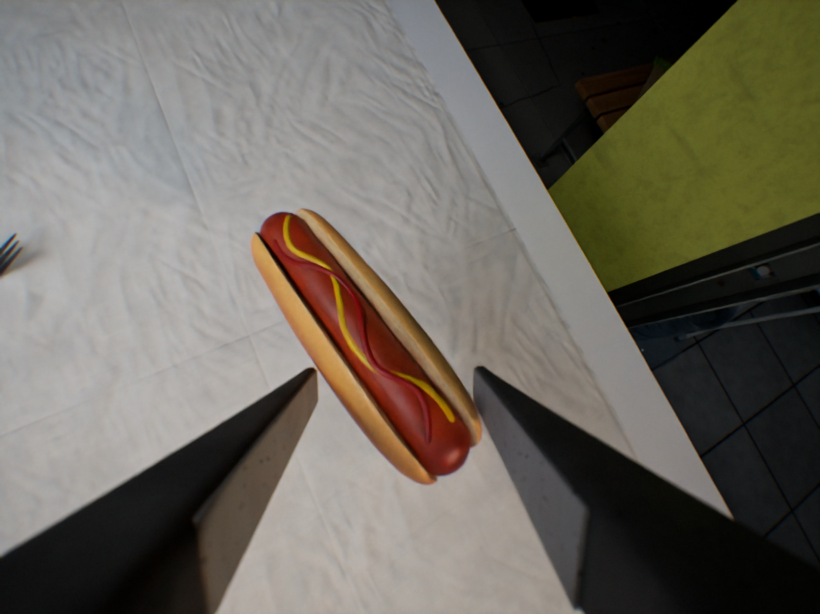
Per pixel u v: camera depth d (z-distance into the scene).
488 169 0.477
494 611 0.340
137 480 0.066
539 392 0.407
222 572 0.065
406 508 0.349
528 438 0.087
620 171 0.441
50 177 0.365
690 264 0.462
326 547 0.328
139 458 0.317
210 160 0.404
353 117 0.456
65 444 0.309
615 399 0.425
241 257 0.382
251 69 0.446
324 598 0.317
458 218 0.447
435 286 0.417
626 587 0.051
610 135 0.435
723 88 0.316
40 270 0.341
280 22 0.474
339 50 0.480
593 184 0.486
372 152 0.448
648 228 0.435
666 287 0.479
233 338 0.359
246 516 0.076
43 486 0.298
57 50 0.403
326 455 0.348
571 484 0.068
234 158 0.410
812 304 1.697
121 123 0.395
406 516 0.347
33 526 0.290
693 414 1.407
